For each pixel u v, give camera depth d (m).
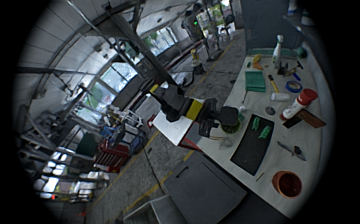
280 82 0.300
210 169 0.466
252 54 0.587
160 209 0.325
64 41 0.637
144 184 1.179
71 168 1.102
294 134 0.152
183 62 4.452
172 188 0.492
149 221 0.366
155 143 1.792
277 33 0.363
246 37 0.713
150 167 1.410
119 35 1.170
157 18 3.297
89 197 1.207
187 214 0.296
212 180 0.400
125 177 1.526
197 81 2.384
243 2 0.364
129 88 5.636
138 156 1.806
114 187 1.437
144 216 0.398
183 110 0.191
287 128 0.187
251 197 0.269
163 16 3.446
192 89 2.277
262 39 0.562
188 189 0.431
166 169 1.221
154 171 1.302
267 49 0.478
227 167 0.289
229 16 2.560
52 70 0.635
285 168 0.121
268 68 0.408
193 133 1.182
